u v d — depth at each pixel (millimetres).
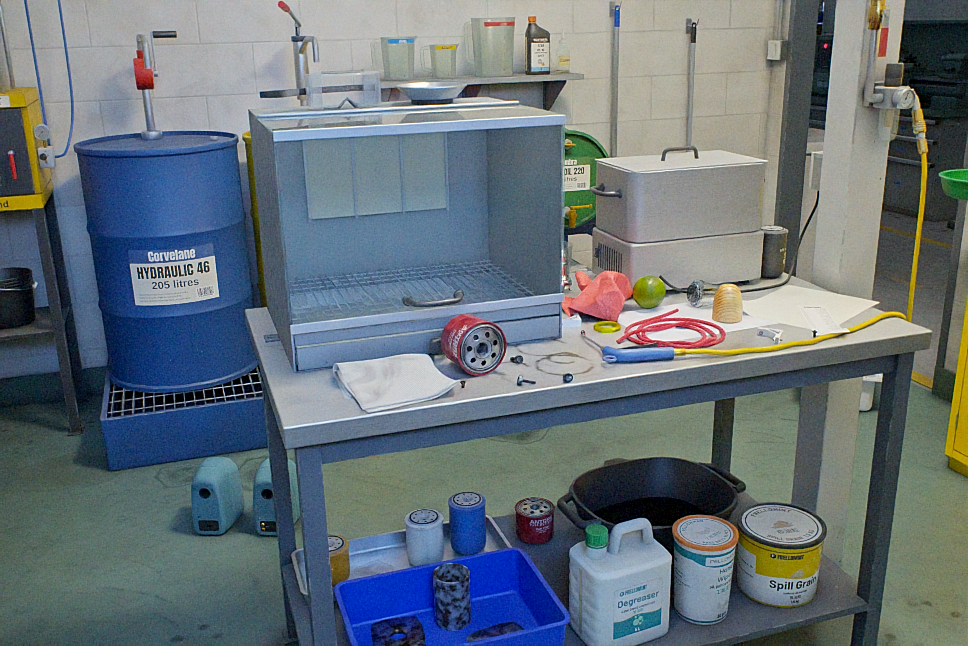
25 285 3505
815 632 2362
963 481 3094
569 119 4309
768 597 2100
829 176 2158
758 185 2173
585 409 1728
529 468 3249
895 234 6463
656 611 1978
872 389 3602
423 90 1956
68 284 3825
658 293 2045
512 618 2078
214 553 2773
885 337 1875
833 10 8210
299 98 3708
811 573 2084
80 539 2864
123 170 3194
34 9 3506
